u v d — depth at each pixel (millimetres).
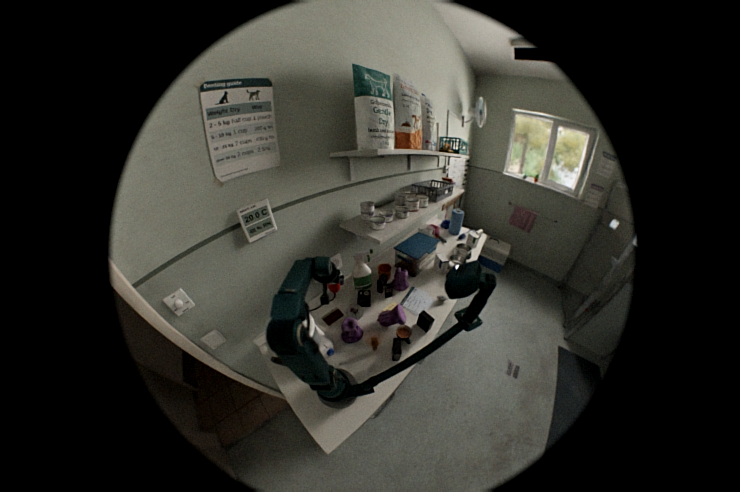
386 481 487
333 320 720
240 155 332
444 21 490
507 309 1589
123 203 121
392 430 813
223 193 341
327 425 361
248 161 358
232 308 468
